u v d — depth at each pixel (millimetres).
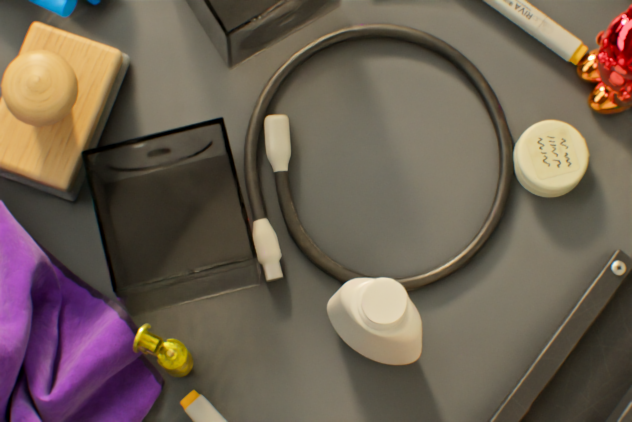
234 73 904
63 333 870
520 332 877
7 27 909
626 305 872
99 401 860
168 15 911
